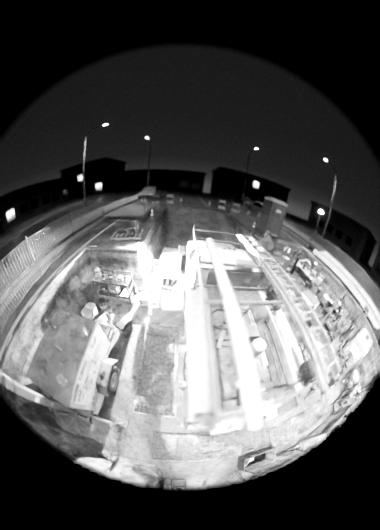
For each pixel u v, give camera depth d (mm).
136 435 1144
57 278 2858
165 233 8283
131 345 3046
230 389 1662
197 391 1284
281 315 2372
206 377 1456
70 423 775
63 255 3737
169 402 1962
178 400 2021
